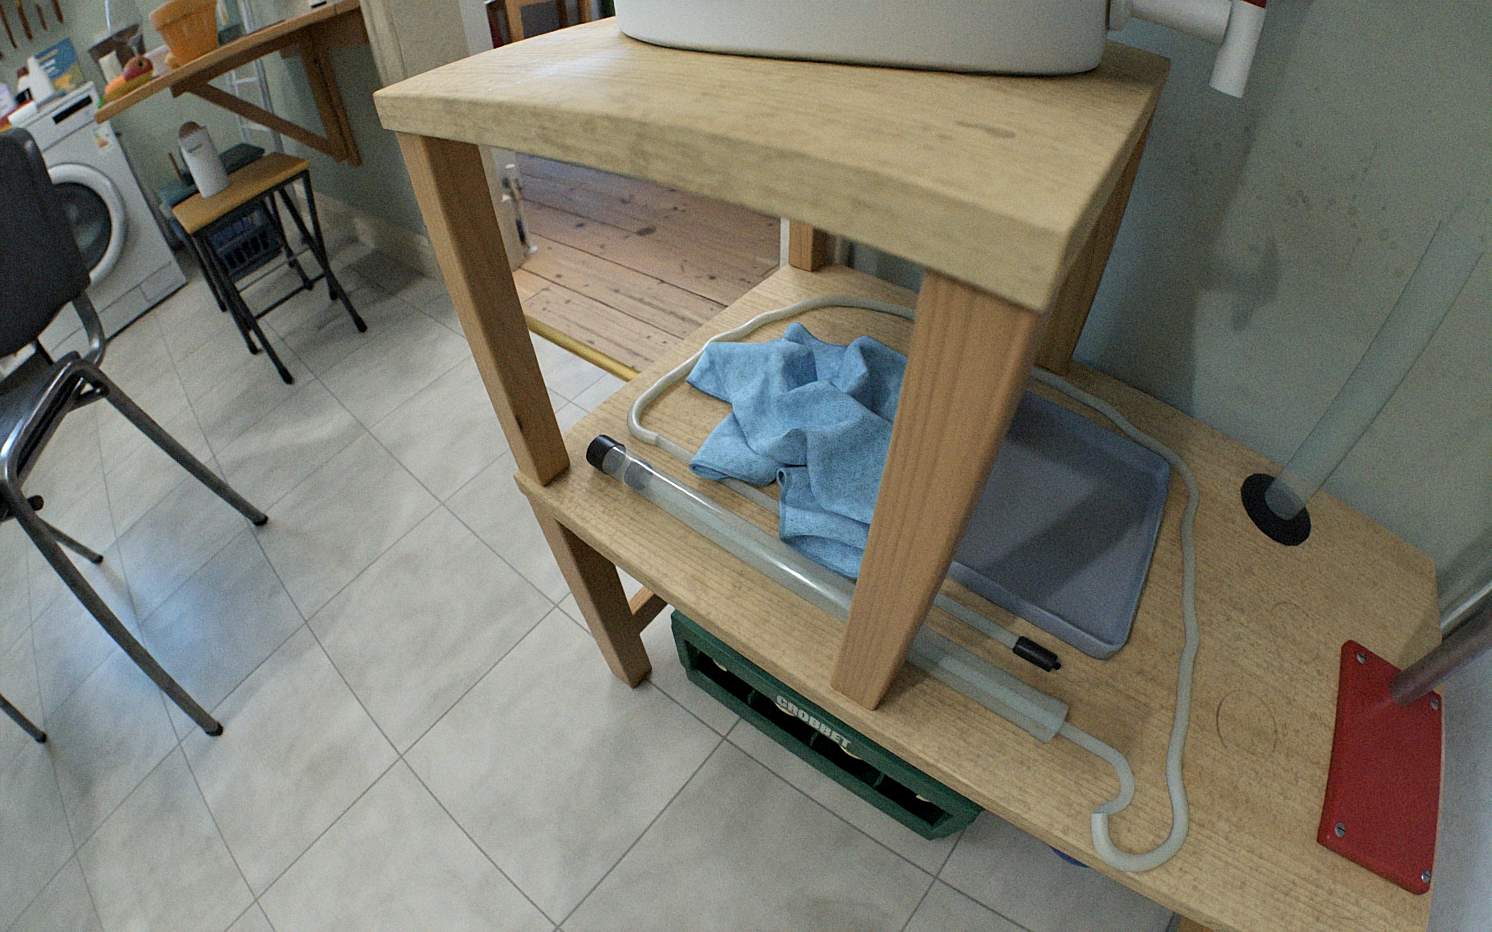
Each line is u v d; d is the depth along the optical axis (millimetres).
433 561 889
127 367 1358
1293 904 218
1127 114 183
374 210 1508
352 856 585
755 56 216
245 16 1184
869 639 283
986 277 130
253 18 1221
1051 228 112
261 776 640
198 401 1203
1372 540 384
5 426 441
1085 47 206
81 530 928
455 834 619
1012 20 183
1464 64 178
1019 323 137
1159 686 330
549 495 456
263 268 1669
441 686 751
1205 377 485
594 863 605
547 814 643
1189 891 242
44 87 967
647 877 595
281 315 1435
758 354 482
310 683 742
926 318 155
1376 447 385
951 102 172
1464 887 199
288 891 541
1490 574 326
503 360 372
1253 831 256
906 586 236
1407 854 202
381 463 1033
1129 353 530
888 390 519
